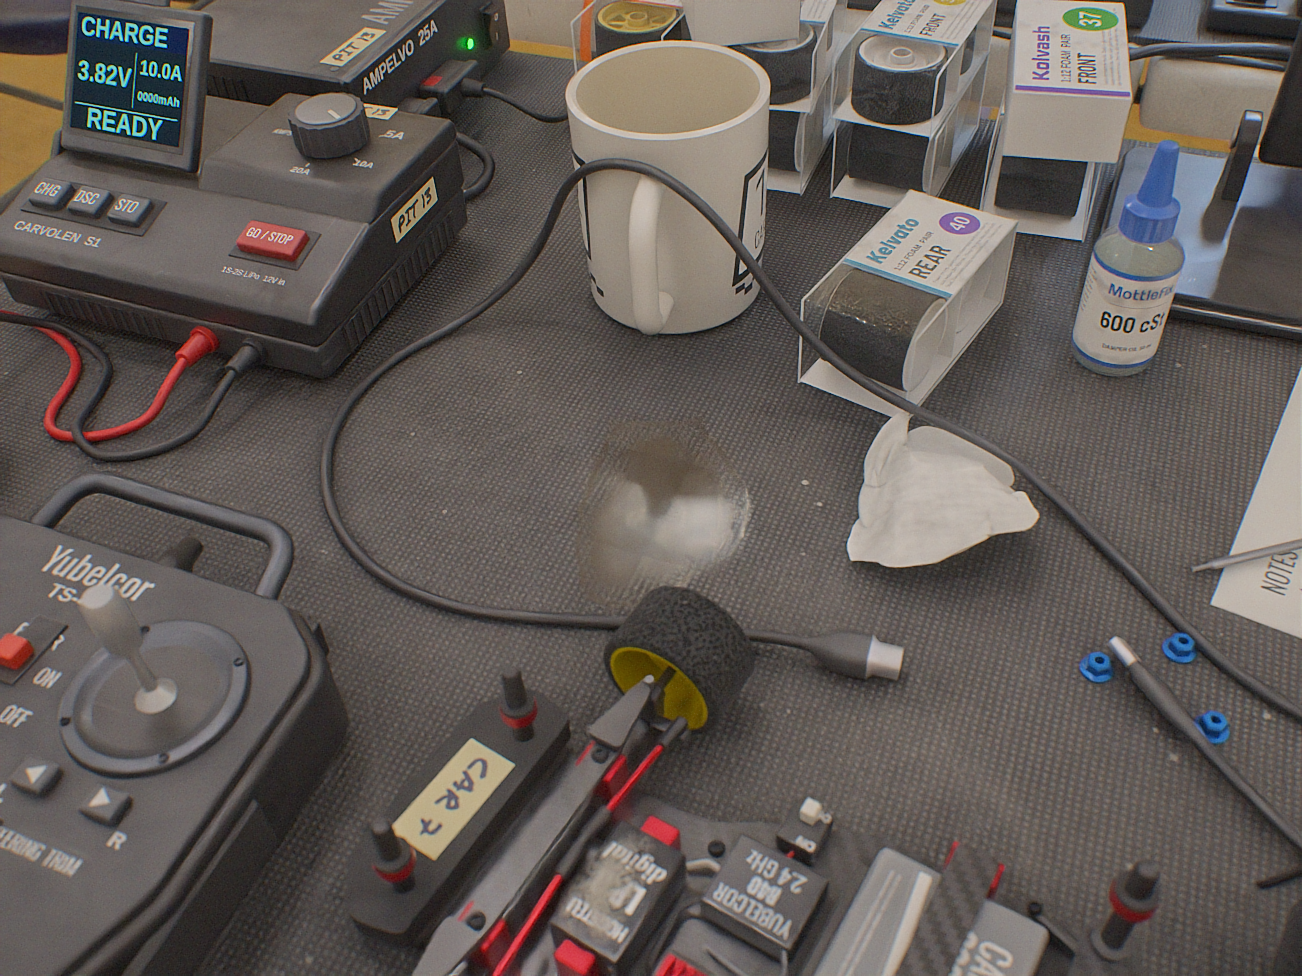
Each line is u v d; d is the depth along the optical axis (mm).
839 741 379
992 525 422
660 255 494
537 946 331
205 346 508
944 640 404
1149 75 702
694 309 514
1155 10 727
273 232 499
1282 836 345
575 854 331
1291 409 474
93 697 349
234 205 519
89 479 423
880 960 305
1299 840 341
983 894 313
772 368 508
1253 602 409
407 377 516
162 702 345
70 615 372
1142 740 374
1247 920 332
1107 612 409
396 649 413
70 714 343
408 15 627
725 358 514
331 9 636
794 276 554
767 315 534
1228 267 519
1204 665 392
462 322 532
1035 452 465
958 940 305
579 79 492
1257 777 363
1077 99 512
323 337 489
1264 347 503
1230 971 323
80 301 531
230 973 335
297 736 350
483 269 569
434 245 554
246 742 336
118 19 529
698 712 379
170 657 358
